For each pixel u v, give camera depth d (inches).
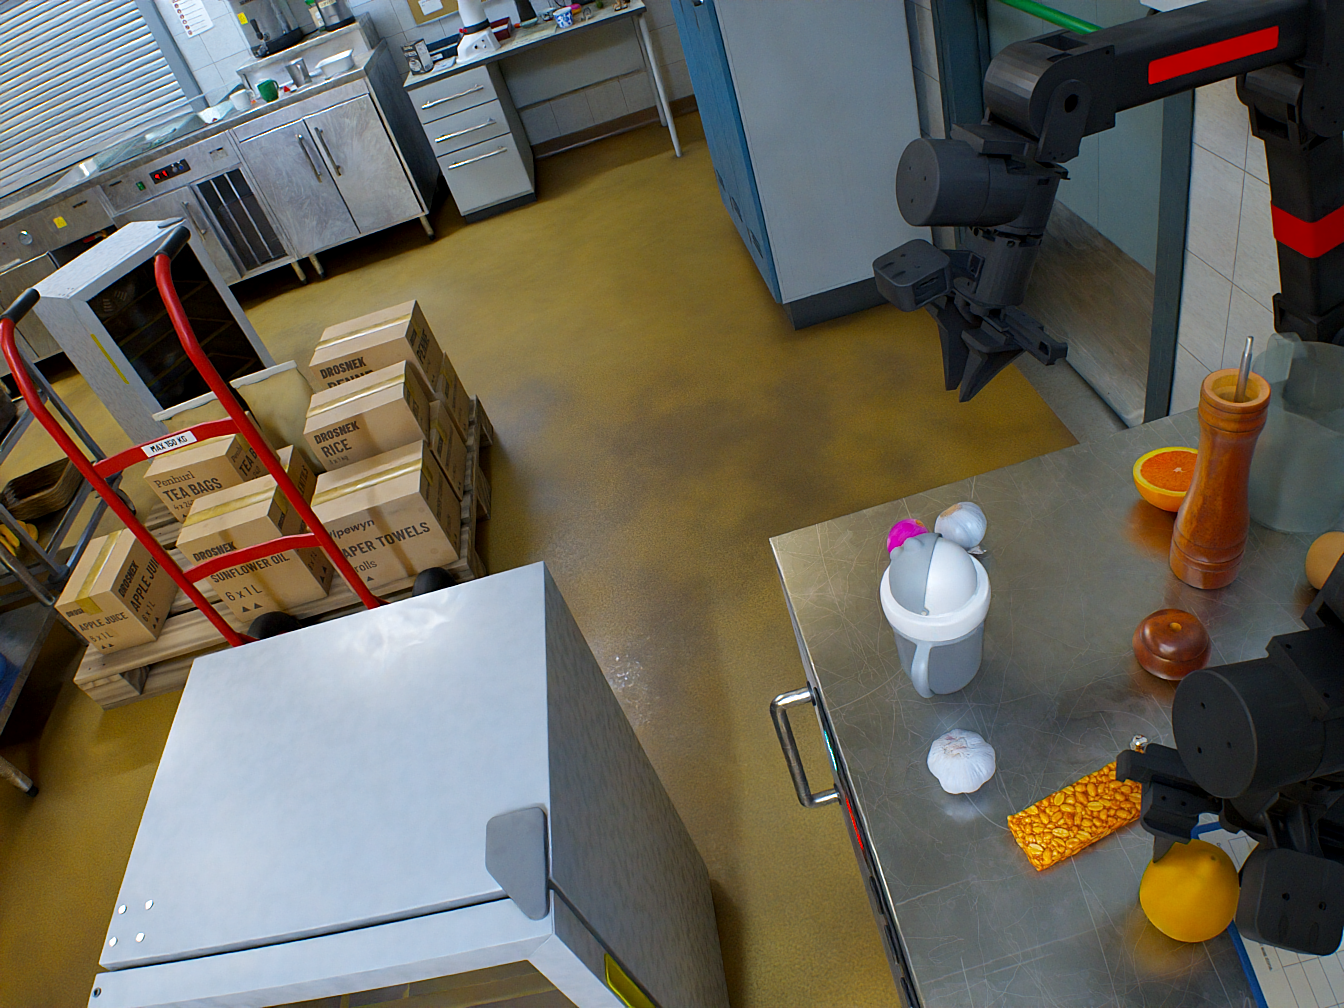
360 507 81.99
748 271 127.94
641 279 135.03
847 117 96.14
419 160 172.40
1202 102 50.03
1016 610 30.45
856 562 34.17
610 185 169.10
